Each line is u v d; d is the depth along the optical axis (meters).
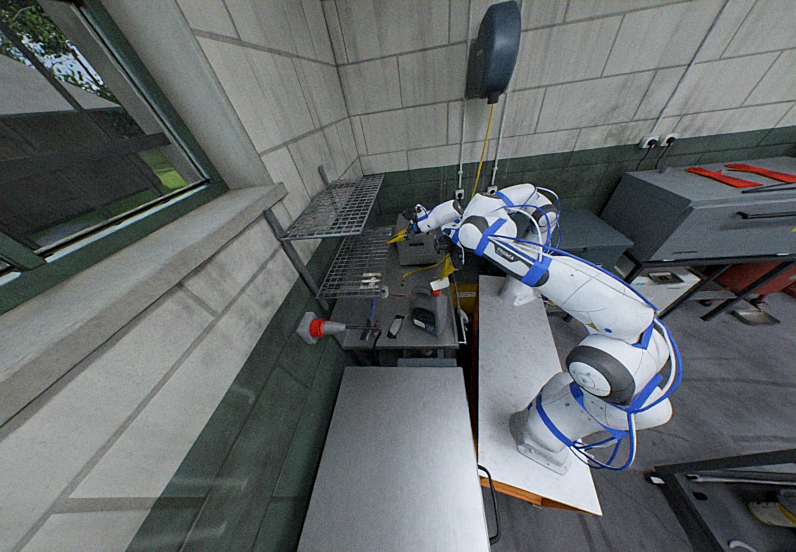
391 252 1.652
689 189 1.220
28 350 0.250
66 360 0.266
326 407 0.930
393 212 1.889
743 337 1.664
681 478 1.037
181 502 0.394
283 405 0.668
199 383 0.434
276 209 0.684
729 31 1.079
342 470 0.701
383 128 1.454
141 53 0.479
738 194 1.121
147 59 0.485
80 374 0.288
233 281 0.520
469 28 1.110
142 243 0.448
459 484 0.643
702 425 1.314
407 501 0.630
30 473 0.249
